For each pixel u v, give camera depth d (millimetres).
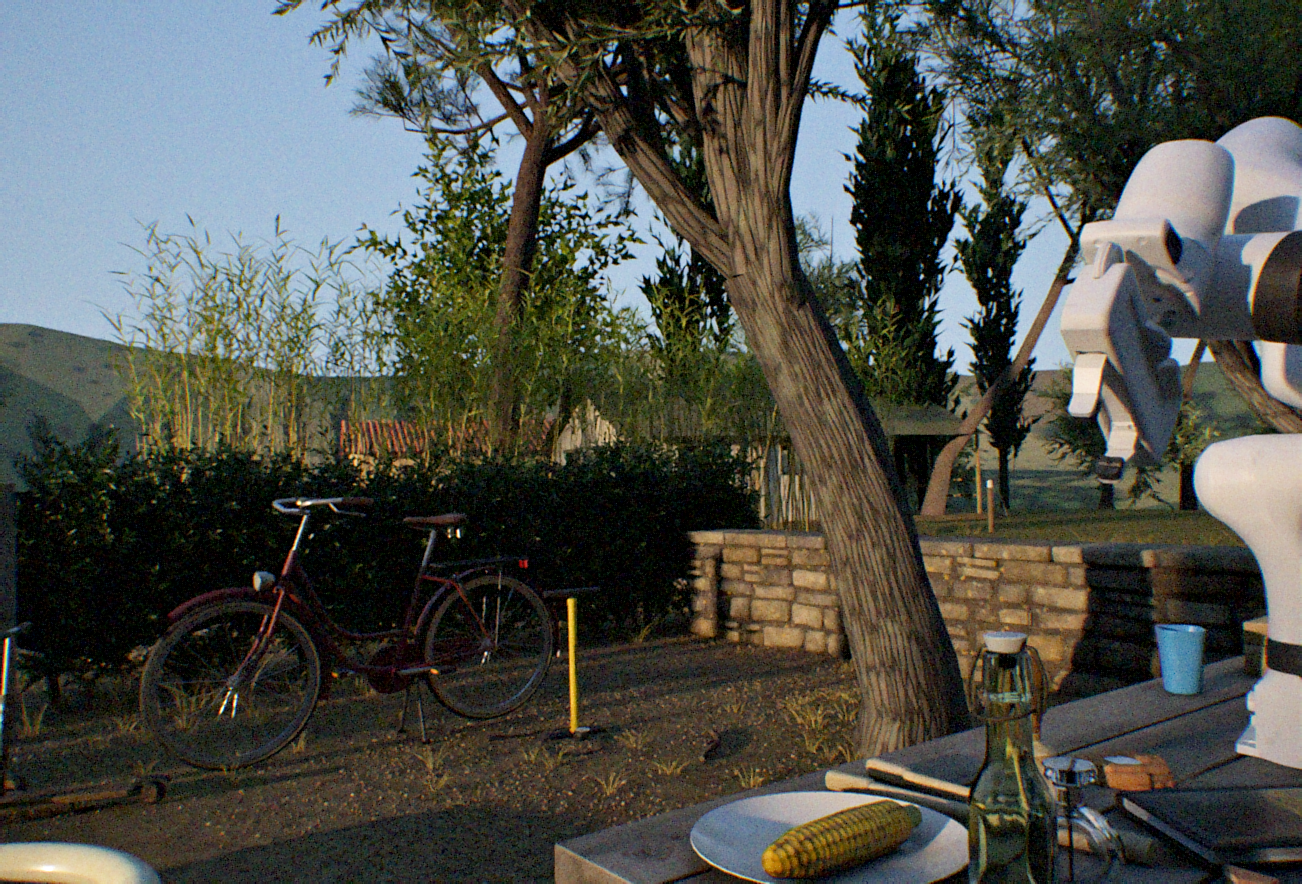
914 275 26379
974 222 36806
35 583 4938
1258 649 1646
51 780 3780
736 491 7813
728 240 3524
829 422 3505
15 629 3416
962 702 3920
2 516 4356
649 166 3441
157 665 3706
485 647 4459
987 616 5176
